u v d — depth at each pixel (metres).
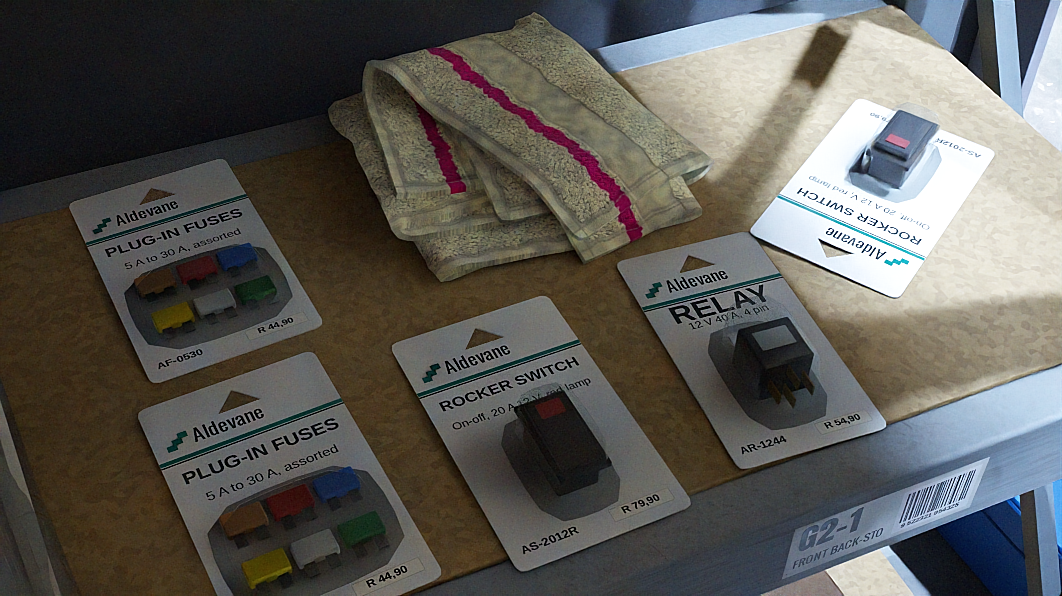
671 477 0.648
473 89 0.803
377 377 0.689
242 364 0.693
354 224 0.768
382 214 0.775
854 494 0.648
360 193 0.787
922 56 0.896
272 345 0.702
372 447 0.658
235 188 0.785
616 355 0.703
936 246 0.767
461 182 0.763
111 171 0.796
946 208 0.788
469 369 0.692
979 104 0.861
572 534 0.624
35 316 0.713
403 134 0.787
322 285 0.734
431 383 0.685
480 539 0.622
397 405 0.676
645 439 0.663
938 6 0.944
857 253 0.759
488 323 0.715
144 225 0.761
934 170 0.811
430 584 0.606
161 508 0.630
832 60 0.890
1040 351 0.713
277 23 0.865
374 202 0.782
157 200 0.776
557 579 0.609
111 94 0.849
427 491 0.640
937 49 0.902
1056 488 1.228
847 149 0.821
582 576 0.611
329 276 0.739
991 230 0.778
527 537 0.622
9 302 0.719
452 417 0.670
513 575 0.610
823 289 0.741
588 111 0.792
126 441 0.657
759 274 0.746
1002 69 0.889
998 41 0.884
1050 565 0.995
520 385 0.686
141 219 0.765
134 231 0.758
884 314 0.729
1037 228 0.780
